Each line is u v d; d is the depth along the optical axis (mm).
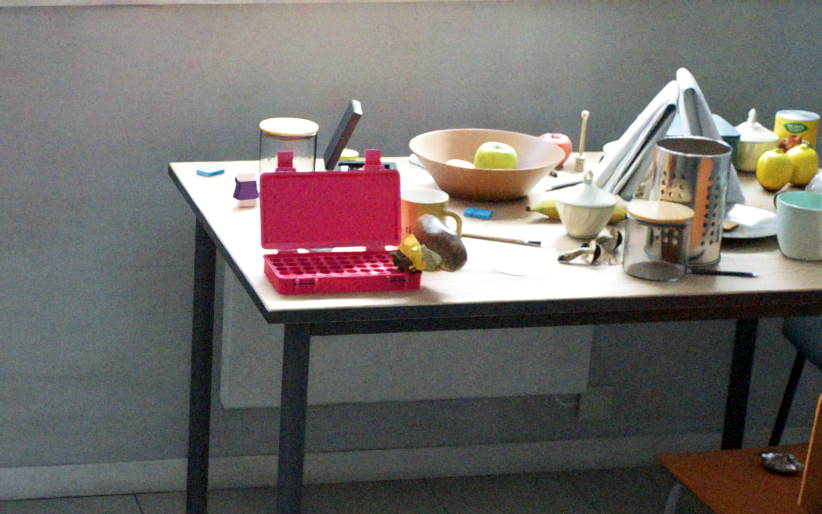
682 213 3205
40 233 3986
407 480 4290
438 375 4149
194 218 4030
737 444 4113
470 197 3595
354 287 3130
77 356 4086
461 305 3103
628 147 3509
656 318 3226
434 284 3176
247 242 3352
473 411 4280
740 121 4162
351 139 4031
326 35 3951
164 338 4105
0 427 4109
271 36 3933
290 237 3227
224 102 3961
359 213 3243
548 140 3802
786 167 3669
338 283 3124
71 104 3910
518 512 4156
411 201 3261
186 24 3896
